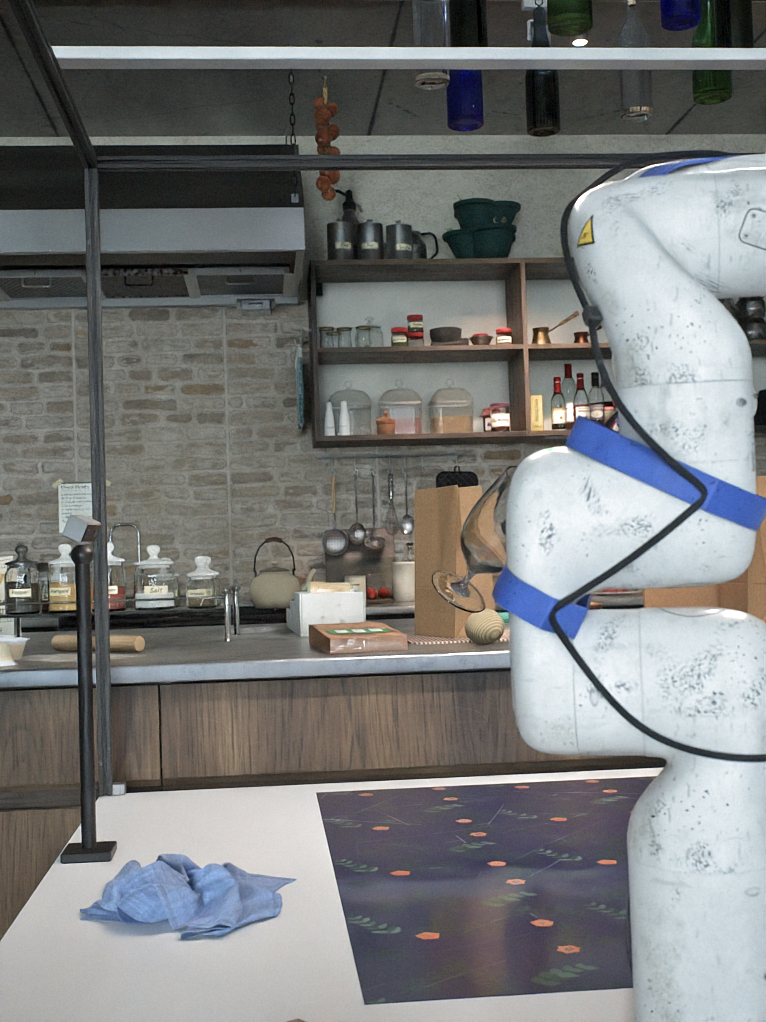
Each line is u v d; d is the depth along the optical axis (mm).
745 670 771
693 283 779
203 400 5063
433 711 2063
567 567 793
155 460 5038
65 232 4110
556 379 4944
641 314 780
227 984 1059
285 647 2290
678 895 775
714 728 772
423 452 5132
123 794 1938
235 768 2032
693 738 780
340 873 1415
